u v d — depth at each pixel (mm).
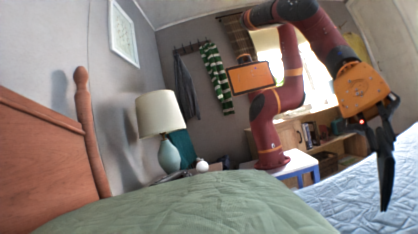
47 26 350
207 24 1770
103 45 712
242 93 828
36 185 223
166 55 1808
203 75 1753
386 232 98
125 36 985
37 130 263
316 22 275
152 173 941
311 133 1347
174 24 1809
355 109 197
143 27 1434
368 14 1247
